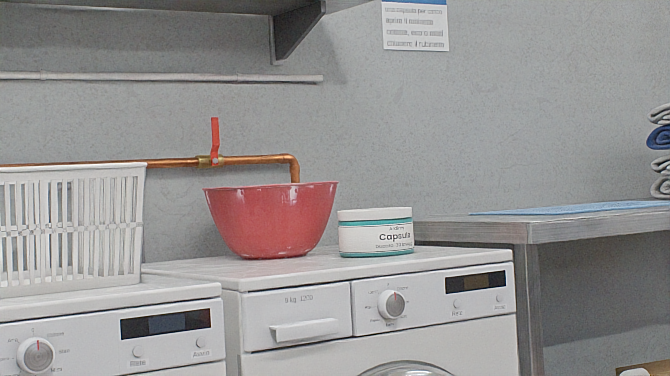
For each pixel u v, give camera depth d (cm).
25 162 213.4
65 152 217.9
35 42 215.1
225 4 225.8
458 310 195.1
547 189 292.3
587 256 300.1
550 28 294.4
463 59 276.9
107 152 222.9
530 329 211.1
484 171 279.9
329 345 180.1
